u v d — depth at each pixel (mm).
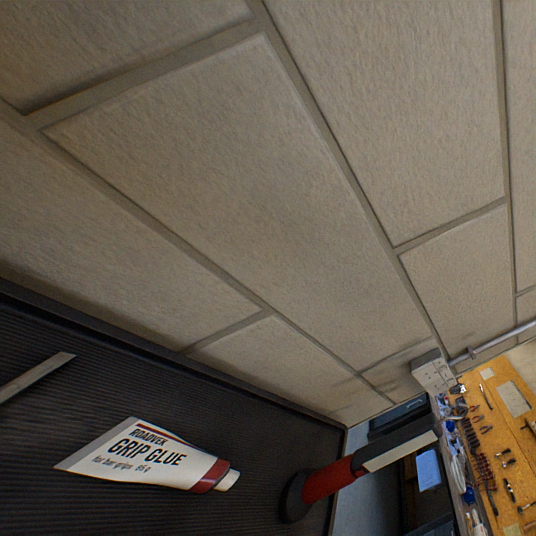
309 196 202
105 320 212
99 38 123
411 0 150
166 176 165
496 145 227
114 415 179
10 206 150
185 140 157
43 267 174
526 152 241
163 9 124
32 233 161
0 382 141
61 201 156
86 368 176
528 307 437
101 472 159
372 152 197
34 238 163
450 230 272
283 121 166
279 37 144
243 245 209
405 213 241
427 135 202
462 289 343
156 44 130
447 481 1355
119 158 152
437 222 260
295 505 269
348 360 363
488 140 221
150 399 202
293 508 266
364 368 394
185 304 226
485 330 439
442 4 156
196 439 221
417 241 269
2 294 151
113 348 195
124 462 170
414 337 381
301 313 277
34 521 132
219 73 143
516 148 235
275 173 184
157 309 220
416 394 514
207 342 264
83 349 179
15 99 127
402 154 205
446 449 1504
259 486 256
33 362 155
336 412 452
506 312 422
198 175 170
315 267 246
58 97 131
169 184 168
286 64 152
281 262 230
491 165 238
